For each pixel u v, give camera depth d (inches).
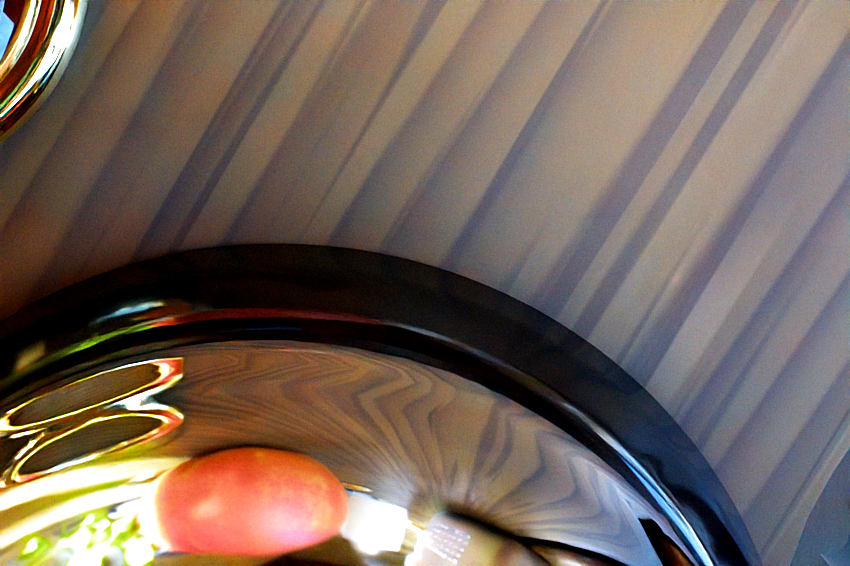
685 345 6.90
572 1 6.71
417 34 6.71
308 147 6.75
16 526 5.55
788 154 6.82
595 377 6.64
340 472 5.58
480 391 6.07
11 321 6.71
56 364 6.40
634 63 6.75
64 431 5.80
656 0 6.72
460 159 6.78
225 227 6.78
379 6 6.69
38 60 6.48
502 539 5.60
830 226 6.86
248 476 5.54
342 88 6.73
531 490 5.80
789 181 6.83
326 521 5.46
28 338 6.52
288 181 6.76
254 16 6.68
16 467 5.74
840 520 3.74
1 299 6.79
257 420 5.71
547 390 6.49
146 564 5.38
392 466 5.64
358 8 6.69
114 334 6.41
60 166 6.73
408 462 5.67
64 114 6.70
